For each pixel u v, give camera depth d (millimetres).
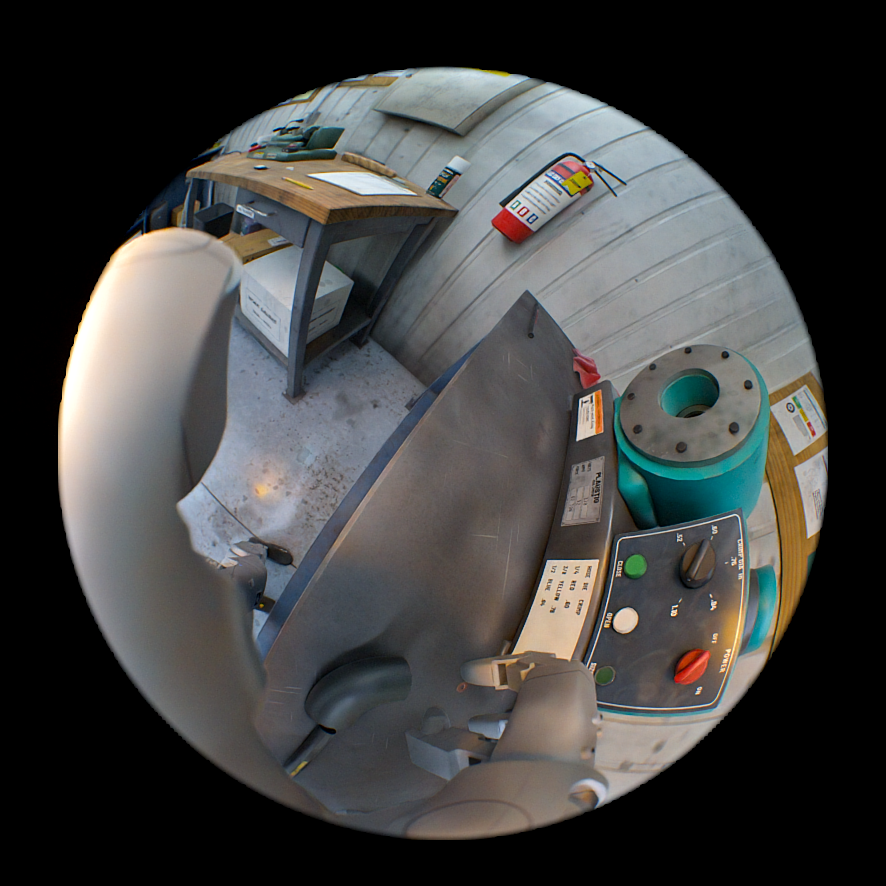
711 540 117
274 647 125
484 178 435
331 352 1127
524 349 474
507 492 321
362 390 1179
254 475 792
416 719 155
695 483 163
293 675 120
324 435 1014
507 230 505
